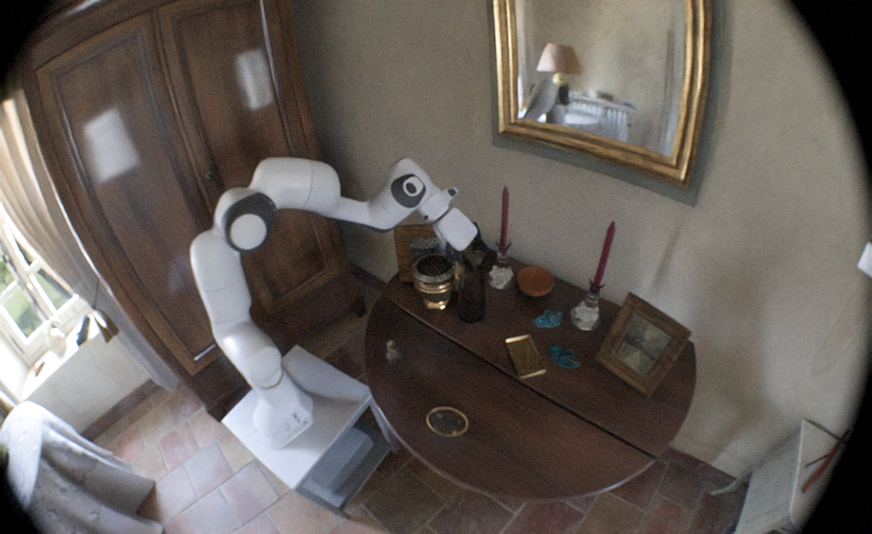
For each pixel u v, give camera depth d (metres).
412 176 0.820
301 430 0.887
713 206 0.595
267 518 1.079
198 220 1.096
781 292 0.502
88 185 0.699
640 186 0.710
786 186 0.403
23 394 0.822
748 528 0.433
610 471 0.556
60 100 0.487
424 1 0.839
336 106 1.472
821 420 0.399
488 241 1.269
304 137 1.301
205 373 1.330
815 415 0.426
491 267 1.138
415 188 0.813
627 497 0.989
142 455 1.248
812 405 0.439
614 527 0.903
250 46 0.950
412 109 1.164
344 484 1.099
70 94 0.513
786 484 0.381
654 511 0.896
